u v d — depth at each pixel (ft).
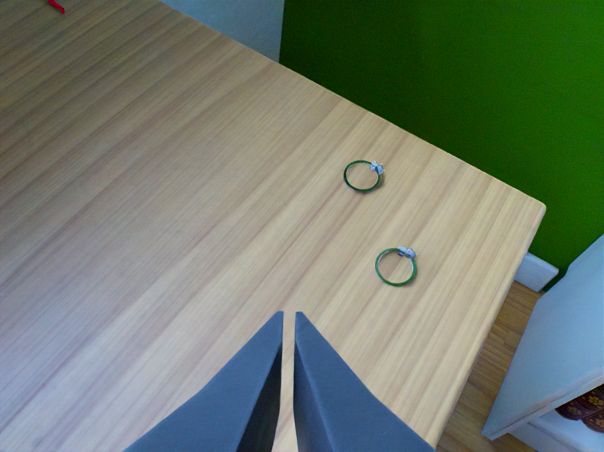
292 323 0.785
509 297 2.923
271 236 0.860
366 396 0.290
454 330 0.811
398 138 1.009
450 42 2.222
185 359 0.738
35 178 0.865
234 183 0.908
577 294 2.330
